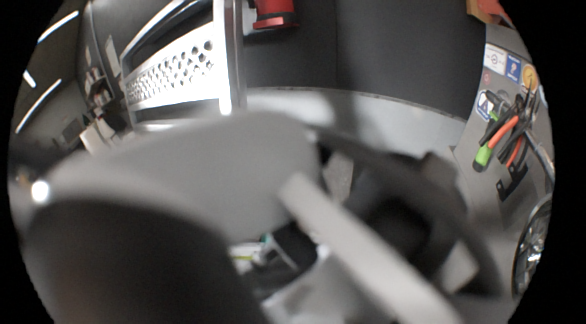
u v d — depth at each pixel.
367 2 0.267
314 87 0.548
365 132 0.587
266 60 0.535
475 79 0.218
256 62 0.553
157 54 0.409
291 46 0.466
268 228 0.053
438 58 0.272
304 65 0.502
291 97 0.613
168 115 1.027
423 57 0.301
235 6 0.290
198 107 0.850
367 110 0.523
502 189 0.103
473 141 0.239
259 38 0.476
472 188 0.232
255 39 0.483
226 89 0.384
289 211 0.054
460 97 0.298
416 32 0.259
